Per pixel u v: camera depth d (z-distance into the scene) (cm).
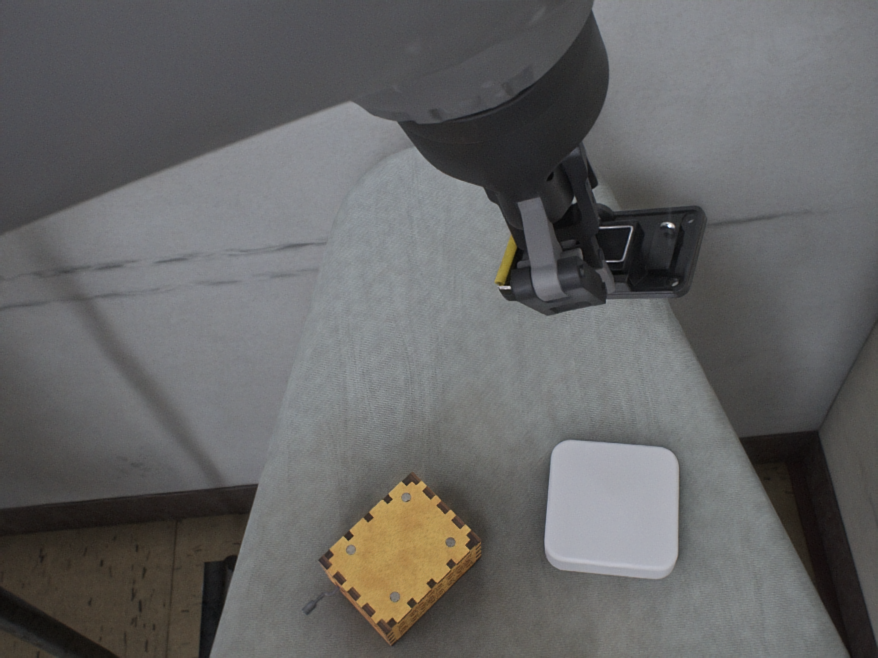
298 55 15.1
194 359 112.6
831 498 135.8
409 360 60.6
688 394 57.6
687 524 53.8
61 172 14.8
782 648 50.1
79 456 132.7
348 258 64.8
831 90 81.5
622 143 85.5
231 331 107.9
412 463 57.2
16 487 140.2
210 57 14.1
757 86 80.6
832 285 107.4
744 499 54.2
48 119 13.6
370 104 28.6
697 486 54.8
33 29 12.5
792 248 100.8
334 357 61.2
